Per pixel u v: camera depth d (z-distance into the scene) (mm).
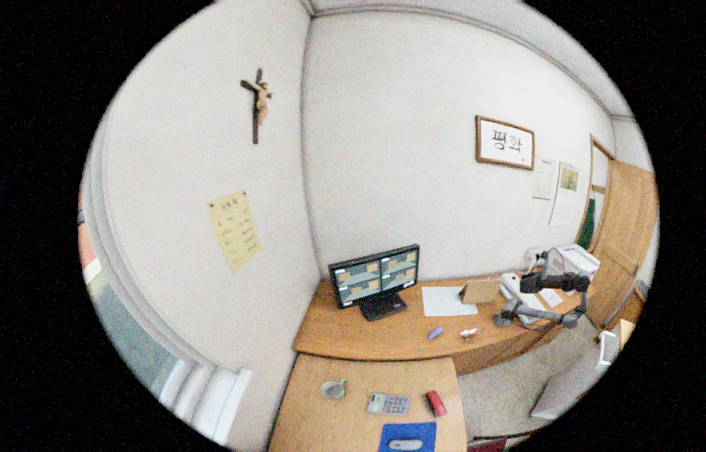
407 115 672
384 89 624
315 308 808
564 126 524
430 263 974
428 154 740
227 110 272
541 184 725
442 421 219
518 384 489
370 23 420
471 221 856
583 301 251
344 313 783
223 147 301
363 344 602
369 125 703
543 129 583
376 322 725
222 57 153
